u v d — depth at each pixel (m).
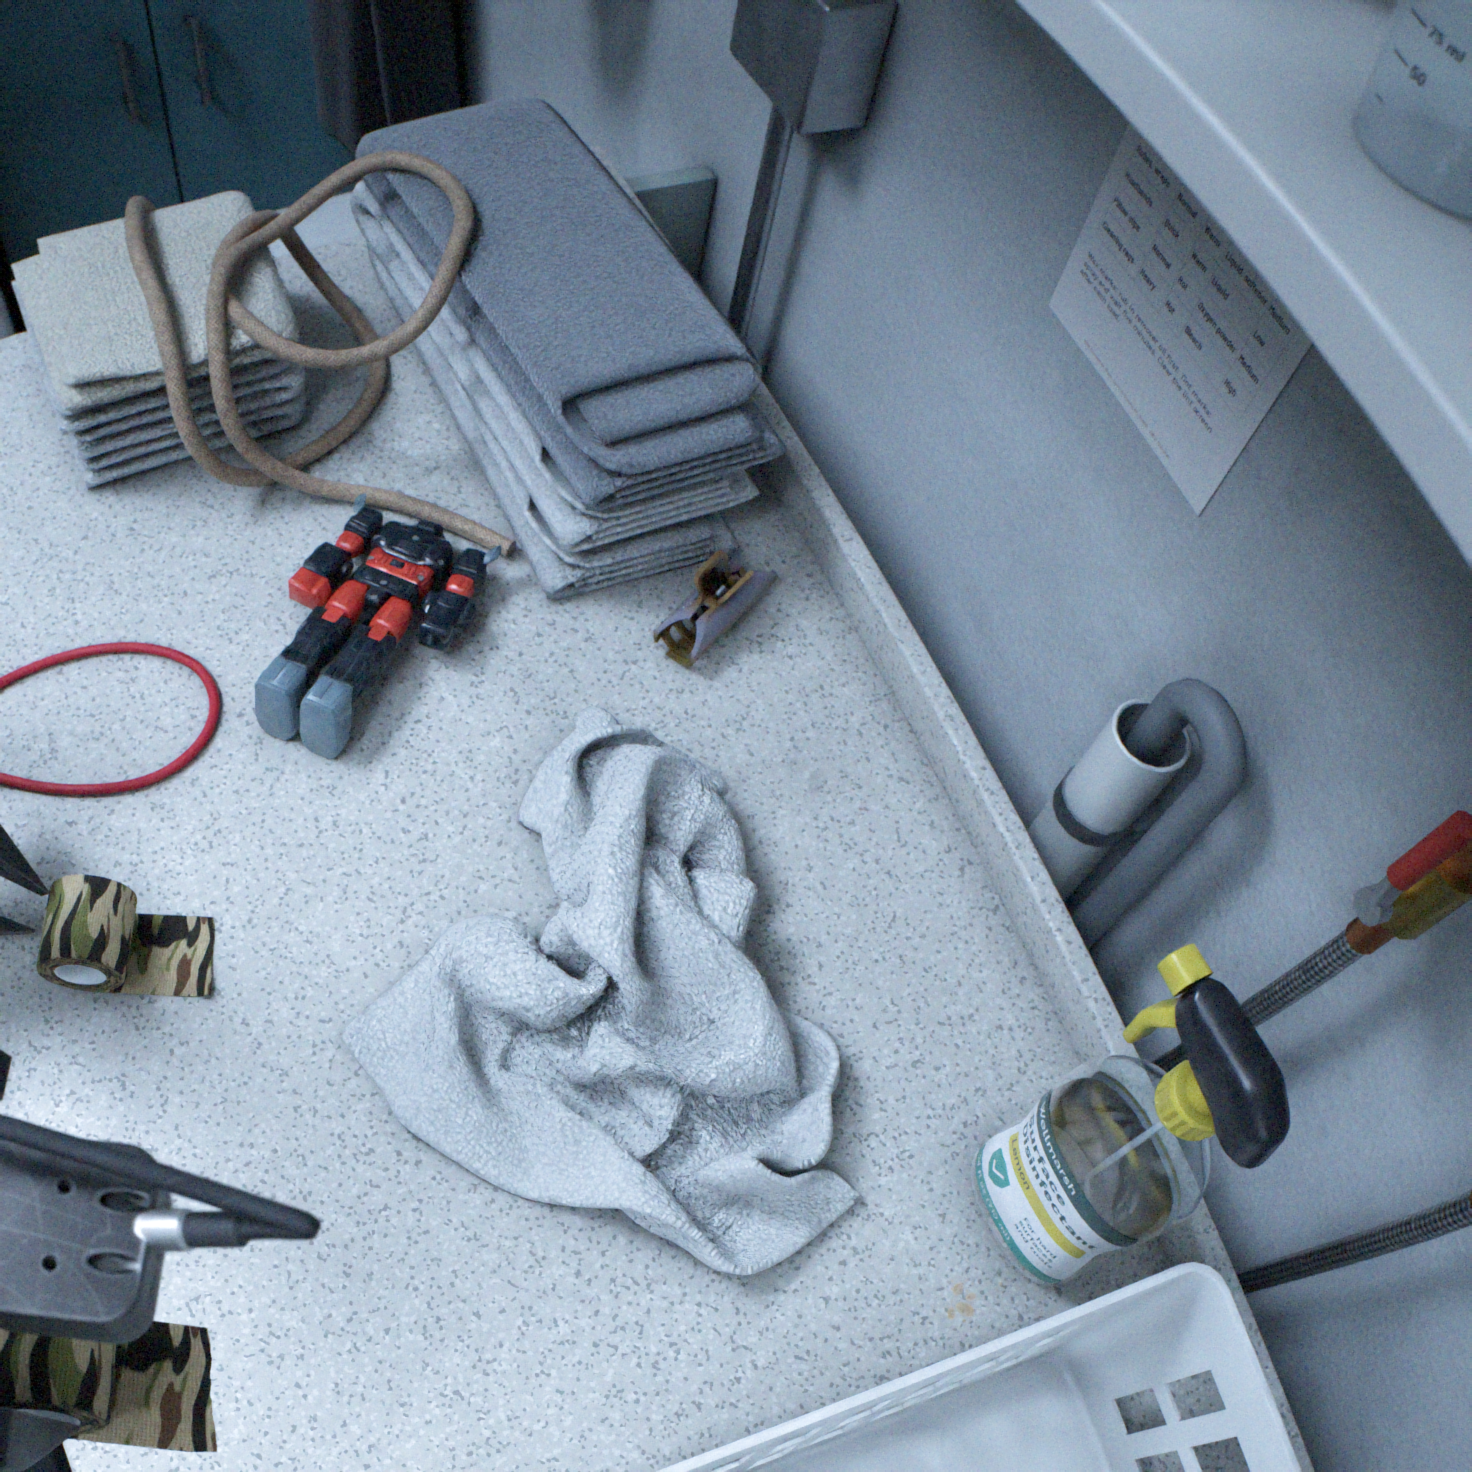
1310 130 0.257
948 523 0.914
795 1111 0.808
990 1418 0.791
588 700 0.875
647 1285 0.808
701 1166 0.813
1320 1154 0.796
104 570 0.896
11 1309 0.365
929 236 0.775
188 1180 0.355
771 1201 0.809
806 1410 0.795
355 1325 0.805
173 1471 0.792
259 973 0.843
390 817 0.860
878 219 0.814
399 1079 0.822
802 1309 0.805
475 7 1.204
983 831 0.836
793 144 0.855
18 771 0.869
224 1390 0.799
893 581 1.018
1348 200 0.253
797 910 0.848
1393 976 0.681
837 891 0.851
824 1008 0.837
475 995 0.810
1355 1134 0.758
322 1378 0.800
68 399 0.812
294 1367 0.801
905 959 0.843
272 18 1.497
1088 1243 0.722
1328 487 0.582
